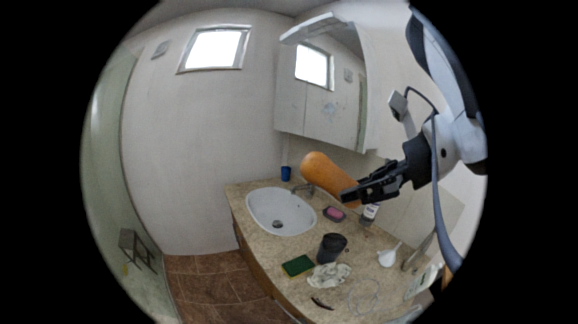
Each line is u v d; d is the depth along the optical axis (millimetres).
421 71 142
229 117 837
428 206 232
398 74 284
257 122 955
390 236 393
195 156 787
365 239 463
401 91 310
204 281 665
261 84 867
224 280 775
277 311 514
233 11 389
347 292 221
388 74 333
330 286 247
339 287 254
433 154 55
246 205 696
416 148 100
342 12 281
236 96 811
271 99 948
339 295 217
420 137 97
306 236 517
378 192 126
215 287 648
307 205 742
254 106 902
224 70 691
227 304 485
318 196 819
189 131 715
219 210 997
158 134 576
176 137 671
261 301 622
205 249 1008
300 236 517
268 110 967
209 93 704
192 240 908
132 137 404
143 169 539
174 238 788
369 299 141
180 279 512
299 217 791
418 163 96
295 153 982
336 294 225
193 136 741
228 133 870
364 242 446
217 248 1083
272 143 1073
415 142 104
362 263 336
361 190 148
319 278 293
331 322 94
